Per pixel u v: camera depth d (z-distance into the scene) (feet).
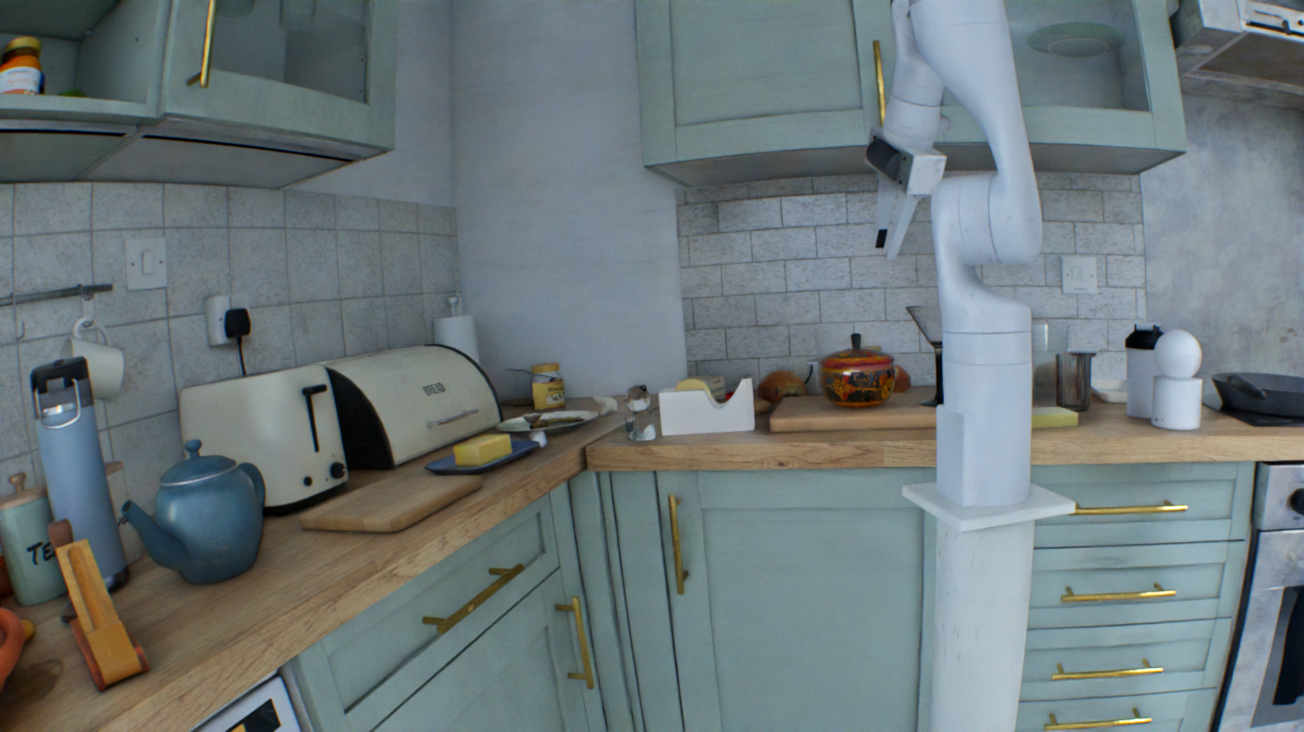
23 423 1.922
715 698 4.021
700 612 3.899
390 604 2.289
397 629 2.350
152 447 2.746
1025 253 2.045
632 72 5.050
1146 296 4.704
